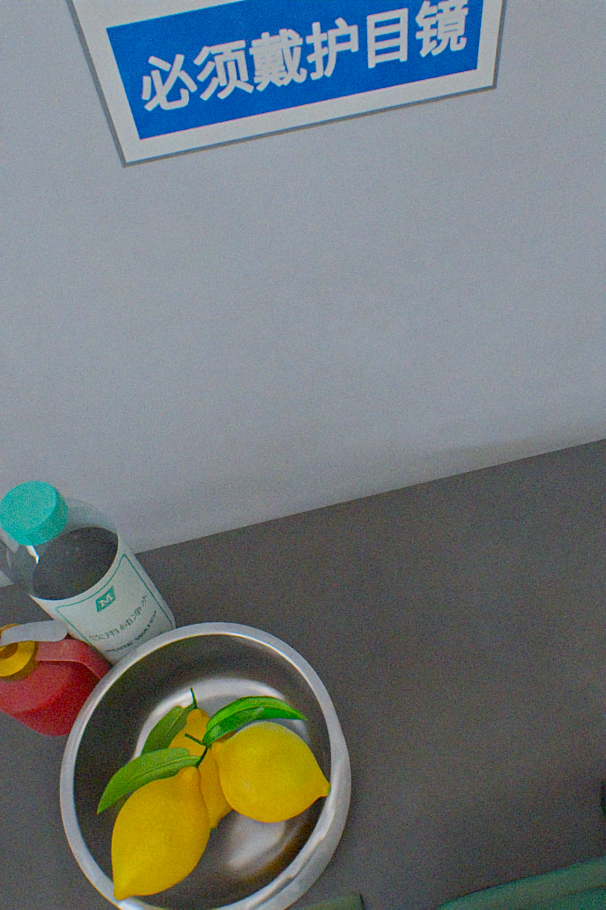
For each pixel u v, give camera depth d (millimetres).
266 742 419
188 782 428
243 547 607
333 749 437
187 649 504
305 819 474
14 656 461
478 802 481
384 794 489
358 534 605
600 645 534
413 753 502
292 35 340
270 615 570
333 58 354
